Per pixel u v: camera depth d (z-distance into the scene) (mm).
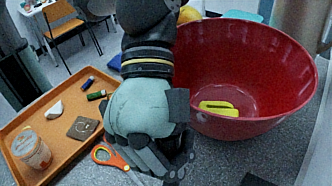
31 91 827
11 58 694
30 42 2344
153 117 168
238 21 406
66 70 2172
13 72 727
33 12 1721
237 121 226
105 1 352
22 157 287
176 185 215
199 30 423
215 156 342
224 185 302
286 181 290
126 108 169
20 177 322
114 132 179
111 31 2779
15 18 2048
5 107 1811
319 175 222
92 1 389
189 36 420
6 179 325
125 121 164
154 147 170
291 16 352
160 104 175
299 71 315
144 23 197
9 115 1718
